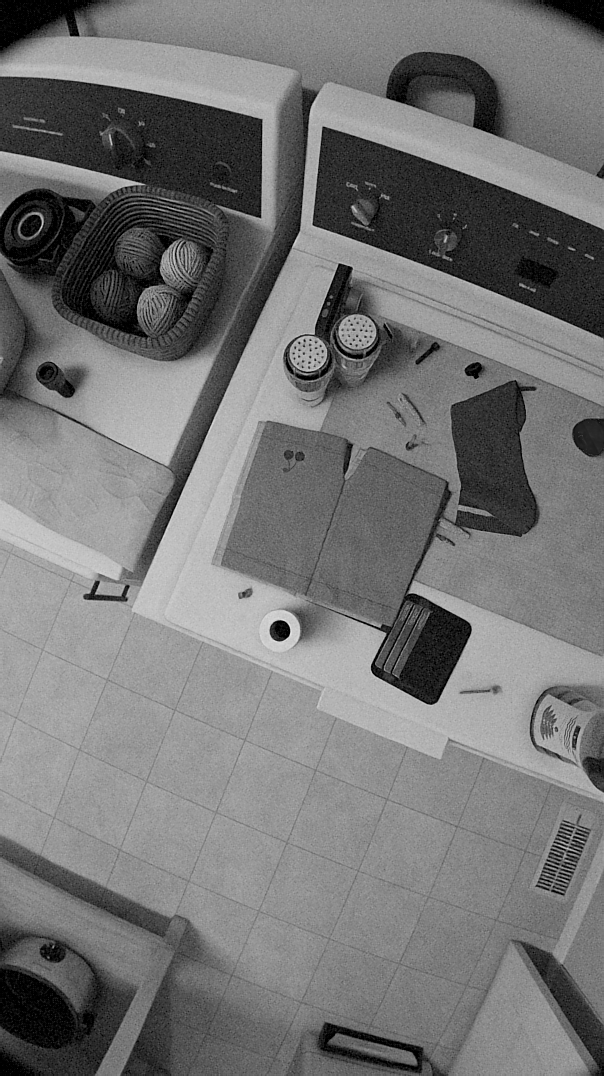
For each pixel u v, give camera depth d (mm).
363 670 598
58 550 641
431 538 604
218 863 1461
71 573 1556
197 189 661
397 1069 1316
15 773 1489
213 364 671
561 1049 983
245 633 603
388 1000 1411
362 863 1460
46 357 671
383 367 635
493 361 635
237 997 1413
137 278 649
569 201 520
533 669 598
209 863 1461
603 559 607
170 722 1507
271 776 1489
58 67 546
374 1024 1401
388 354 637
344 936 1435
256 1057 1388
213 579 611
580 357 669
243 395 663
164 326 617
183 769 1492
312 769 1491
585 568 606
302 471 613
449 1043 1391
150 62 541
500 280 639
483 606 602
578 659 599
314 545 604
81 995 1164
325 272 654
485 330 645
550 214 539
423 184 565
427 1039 1394
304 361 536
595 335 653
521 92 520
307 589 602
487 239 596
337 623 604
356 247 678
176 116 572
